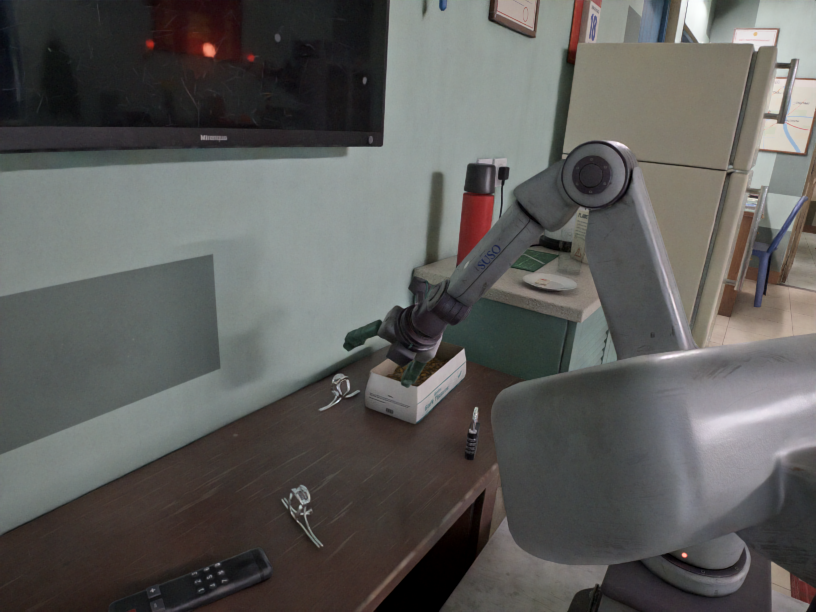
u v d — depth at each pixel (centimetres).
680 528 8.8
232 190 81.5
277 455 84.2
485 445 90.4
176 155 72.3
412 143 117.7
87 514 68.4
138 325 73.8
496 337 122.2
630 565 55.6
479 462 85.7
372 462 84.1
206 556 63.5
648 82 162.3
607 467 10.0
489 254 59.4
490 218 124.4
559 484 11.5
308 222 97.0
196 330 82.3
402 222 122.0
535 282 121.6
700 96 154.8
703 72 152.7
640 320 52.2
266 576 60.2
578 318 108.1
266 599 58.3
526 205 56.3
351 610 57.7
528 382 13.8
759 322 354.1
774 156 435.3
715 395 9.5
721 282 164.4
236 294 87.2
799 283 468.6
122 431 75.5
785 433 9.8
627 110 168.0
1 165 55.2
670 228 169.2
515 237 57.4
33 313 61.7
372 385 98.2
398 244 122.9
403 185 118.8
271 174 87.1
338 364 115.1
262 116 72.5
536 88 165.4
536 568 81.5
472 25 126.0
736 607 50.5
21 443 63.9
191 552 63.9
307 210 96.0
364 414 97.8
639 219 50.0
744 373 10.0
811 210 773.1
